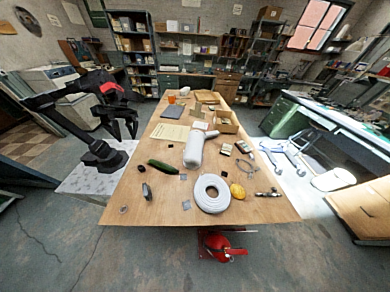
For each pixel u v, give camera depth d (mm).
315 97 1445
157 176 505
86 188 526
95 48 2315
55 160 1428
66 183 537
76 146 1648
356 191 909
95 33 2181
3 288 611
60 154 1511
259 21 1884
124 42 2141
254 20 2030
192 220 381
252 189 479
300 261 818
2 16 1015
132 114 363
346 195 976
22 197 1038
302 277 750
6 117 1806
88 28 2109
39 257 750
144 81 2966
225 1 1876
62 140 1731
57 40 1543
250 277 753
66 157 1478
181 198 436
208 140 723
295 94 1608
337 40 2128
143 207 404
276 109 1873
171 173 521
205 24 2120
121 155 668
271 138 2049
